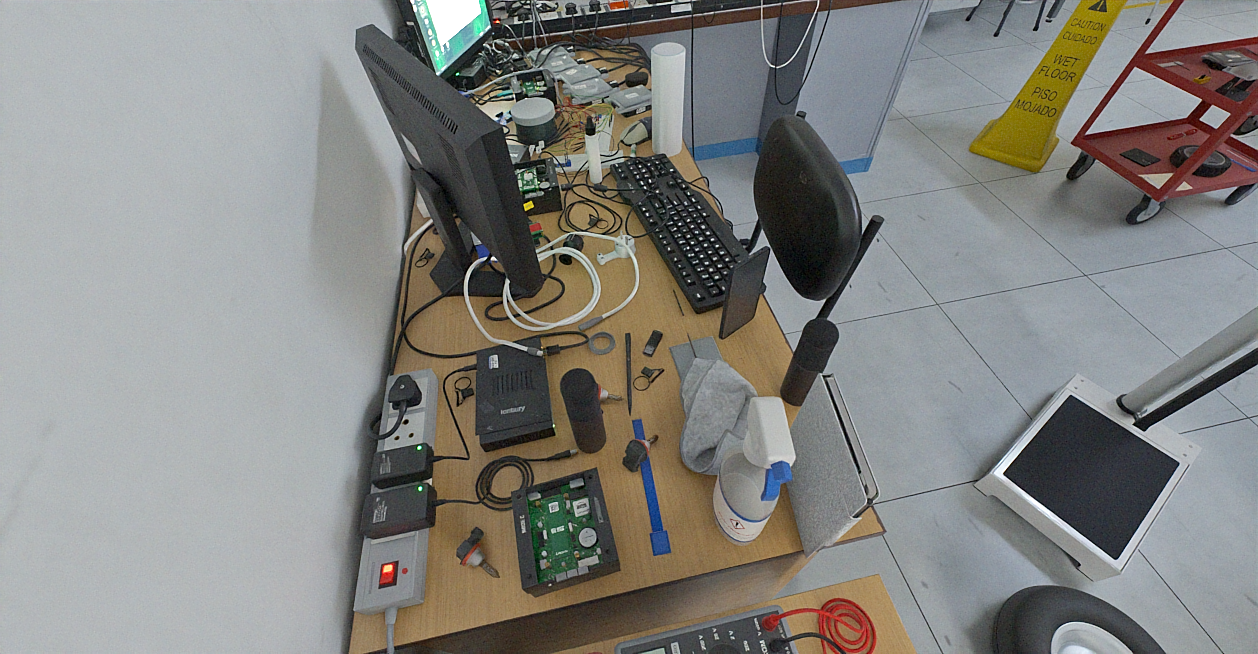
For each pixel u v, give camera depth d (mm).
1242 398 1452
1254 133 2303
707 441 630
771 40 2020
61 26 351
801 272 975
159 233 402
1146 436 1297
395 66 659
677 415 689
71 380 314
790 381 652
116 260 360
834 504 470
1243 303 1674
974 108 2576
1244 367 1053
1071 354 1580
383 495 565
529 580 505
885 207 2098
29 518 279
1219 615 1116
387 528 545
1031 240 1923
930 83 2773
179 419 389
